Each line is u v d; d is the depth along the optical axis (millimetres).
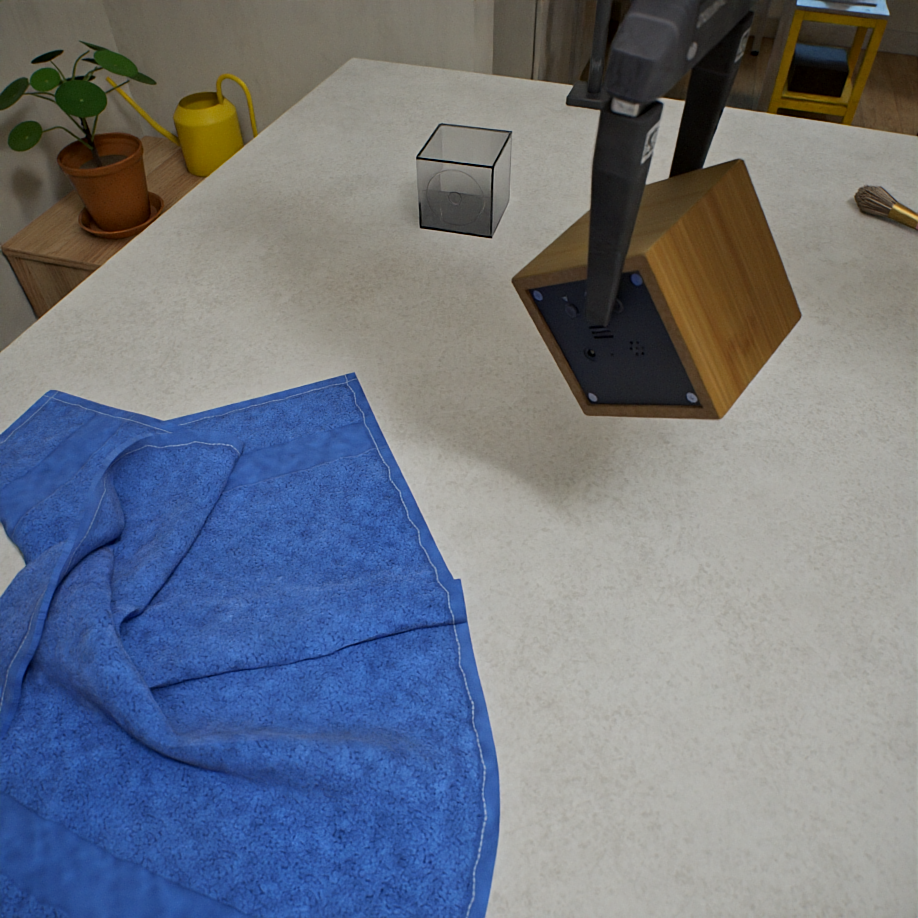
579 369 394
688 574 475
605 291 330
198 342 637
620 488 523
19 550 492
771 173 832
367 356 622
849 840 366
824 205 784
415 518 502
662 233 315
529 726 409
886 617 451
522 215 772
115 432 553
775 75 2357
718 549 487
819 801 379
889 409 574
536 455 545
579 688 424
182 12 1367
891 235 744
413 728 404
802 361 613
